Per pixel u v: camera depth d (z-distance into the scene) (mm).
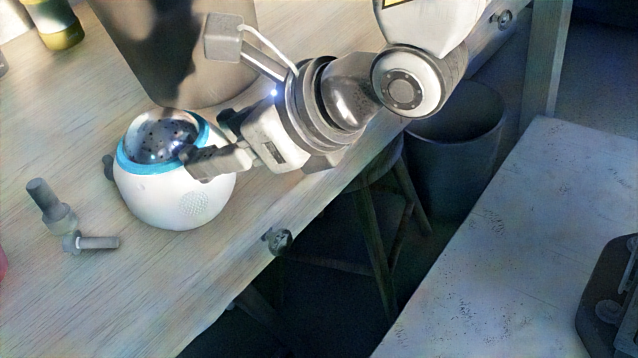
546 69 1216
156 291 513
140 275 530
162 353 579
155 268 533
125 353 482
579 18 2070
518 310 607
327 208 1577
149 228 574
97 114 745
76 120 743
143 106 741
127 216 592
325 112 365
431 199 1433
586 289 562
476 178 1358
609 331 527
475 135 1495
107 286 527
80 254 563
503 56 1973
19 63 889
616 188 707
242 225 556
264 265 668
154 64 653
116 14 600
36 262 564
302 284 1402
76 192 634
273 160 391
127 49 648
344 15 834
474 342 588
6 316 520
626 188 704
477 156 1297
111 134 706
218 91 699
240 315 1365
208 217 544
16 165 691
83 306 514
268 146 383
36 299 529
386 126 769
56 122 747
